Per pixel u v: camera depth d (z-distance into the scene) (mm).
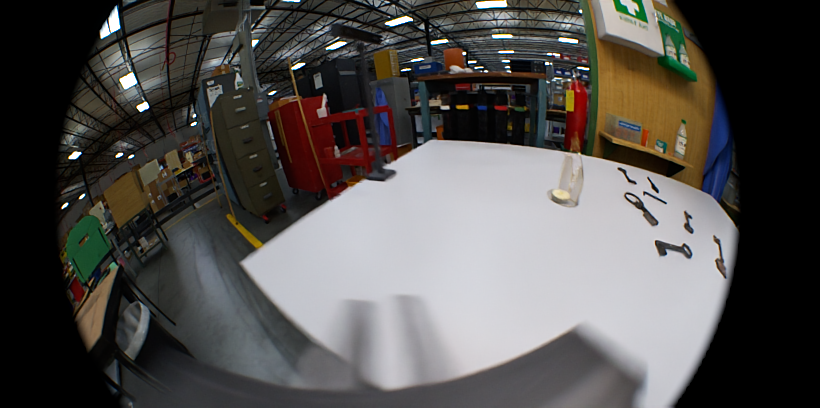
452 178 475
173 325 734
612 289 140
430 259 257
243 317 941
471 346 148
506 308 174
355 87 3283
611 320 111
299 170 2205
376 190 467
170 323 738
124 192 988
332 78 2976
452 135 1034
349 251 290
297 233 348
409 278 234
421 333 54
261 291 1146
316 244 313
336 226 354
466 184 437
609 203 281
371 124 465
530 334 141
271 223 1982
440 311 188
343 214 389
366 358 55
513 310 170
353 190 485
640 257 152
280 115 1923
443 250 268
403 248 283
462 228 304
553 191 335
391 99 2636
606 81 488
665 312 65
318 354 776
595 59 465
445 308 190
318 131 2073
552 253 221
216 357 648
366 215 375
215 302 1019
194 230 2081
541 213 302
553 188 370
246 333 841
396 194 436
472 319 173
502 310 173
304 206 2241
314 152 1994
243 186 1743
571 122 680
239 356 697
